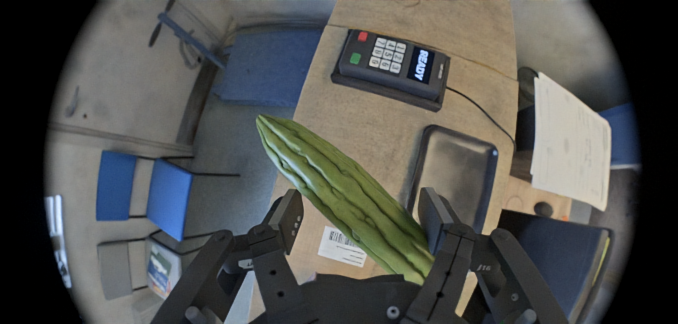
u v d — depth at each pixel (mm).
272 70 1213
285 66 1204
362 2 337
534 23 649
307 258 321
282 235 98
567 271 191
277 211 104
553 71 869
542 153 272
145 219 1070
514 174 508
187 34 843
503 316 55
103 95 606
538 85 274
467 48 316
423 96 294
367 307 55
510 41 307
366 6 336
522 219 344
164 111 1069
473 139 295
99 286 644
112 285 690
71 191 504
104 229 732
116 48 578
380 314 53
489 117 301
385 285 62
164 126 1105
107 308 668
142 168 996
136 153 927
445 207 105
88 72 472
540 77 275
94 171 646
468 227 82
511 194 546
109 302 698
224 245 79
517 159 375
